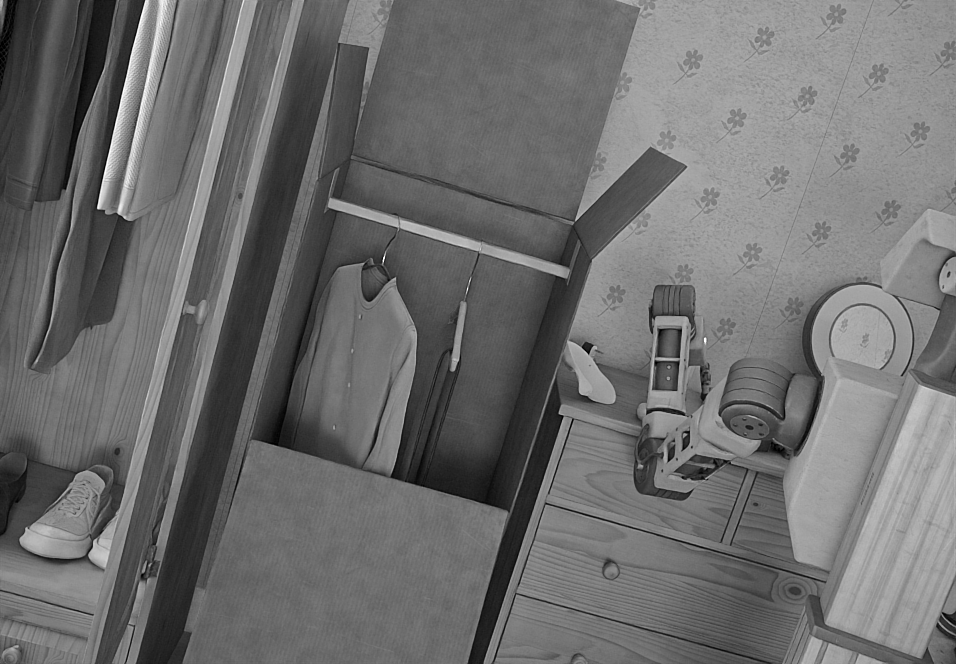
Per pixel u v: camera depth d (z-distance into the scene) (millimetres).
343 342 2397
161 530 2138
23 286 2590
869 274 2633
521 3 2454
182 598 2588
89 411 2657
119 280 2519
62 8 1973
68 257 2098
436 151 2498
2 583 2159
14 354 2625
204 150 2528
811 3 2499
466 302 2569
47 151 2058
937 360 1623
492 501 2517
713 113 2548
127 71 2155
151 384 1594
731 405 1686
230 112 1517
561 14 2461
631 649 2346
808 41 2516
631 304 2642
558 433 2242
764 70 2529
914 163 2578
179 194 2549
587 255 2138
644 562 2304
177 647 2721
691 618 2332
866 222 2606
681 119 2551
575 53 2474
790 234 2610
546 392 2142
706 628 2337
